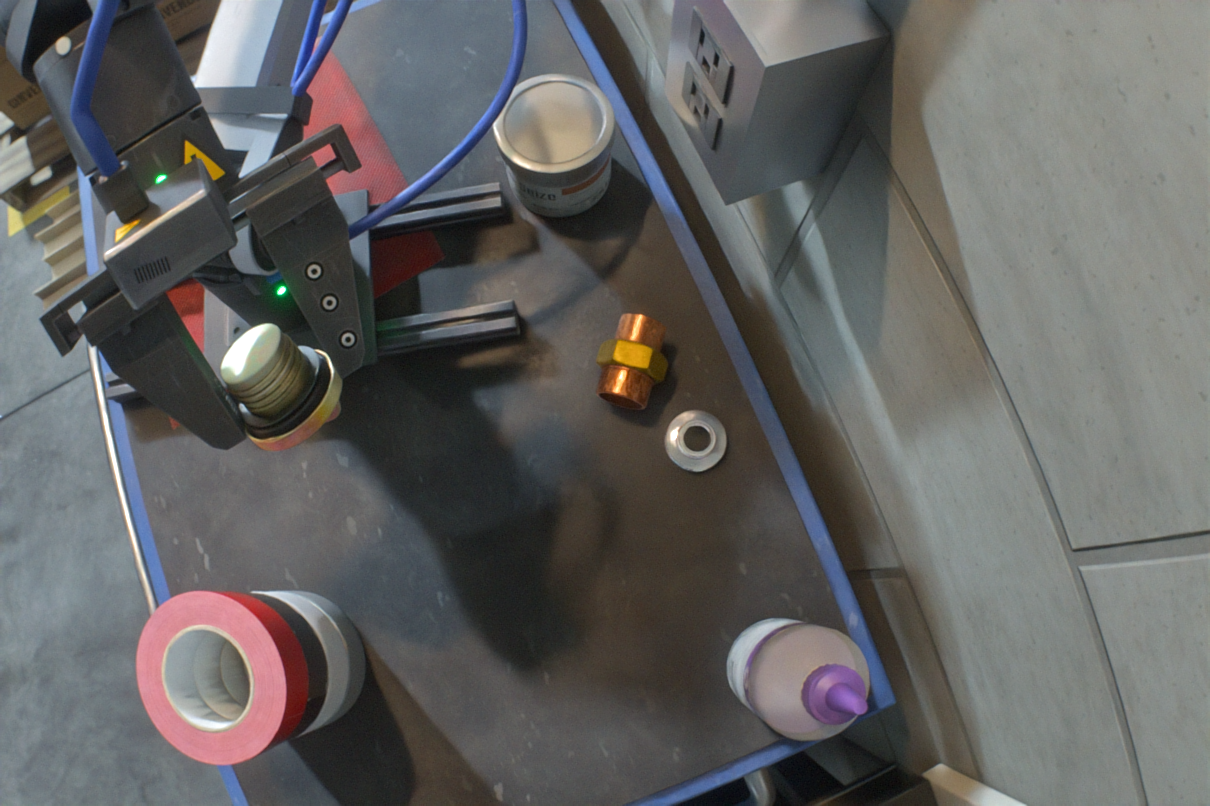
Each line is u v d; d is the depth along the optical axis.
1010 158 0.235
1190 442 0.193
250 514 0.524
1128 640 0.252
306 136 0.587
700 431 0.534
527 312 0.553
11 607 1.450
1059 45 0.186
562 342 0.548
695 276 0.561
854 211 0.367
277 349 0.323
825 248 0.419
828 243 0.413
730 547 0.517
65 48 0.227
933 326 0.336
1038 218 0.233
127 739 1.393
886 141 0.310
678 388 0.541
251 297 0.456
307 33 0.373
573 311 0.553
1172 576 0.217
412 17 0.612
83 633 1.442
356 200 0.544
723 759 0.487
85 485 1.514
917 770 0.585
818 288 0.452
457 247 0.564
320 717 0.433
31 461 1.525
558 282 0.557
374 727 0.492
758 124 0.305
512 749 0.490
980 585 0.376
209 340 0.523
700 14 0.296
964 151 0.259
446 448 0.533
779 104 0.294
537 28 0.606
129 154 0.253
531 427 0.536
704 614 0.508
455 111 0.589
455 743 0.490
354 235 0.431
